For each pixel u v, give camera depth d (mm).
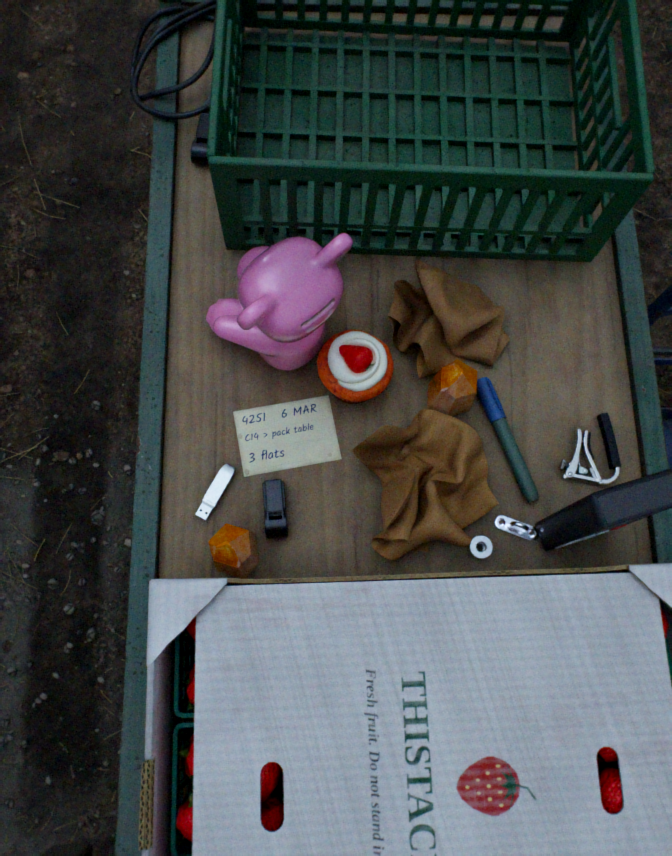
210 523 767
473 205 751
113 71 1972
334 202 861
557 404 819
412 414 808
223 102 765
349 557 765
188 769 617
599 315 849
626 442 811
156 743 607
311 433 797
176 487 776
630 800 609
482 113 910
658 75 2046
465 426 764
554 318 846
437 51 919
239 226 793
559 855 596
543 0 876
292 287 656
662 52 2068
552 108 917
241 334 738
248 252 707
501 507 786
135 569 742
